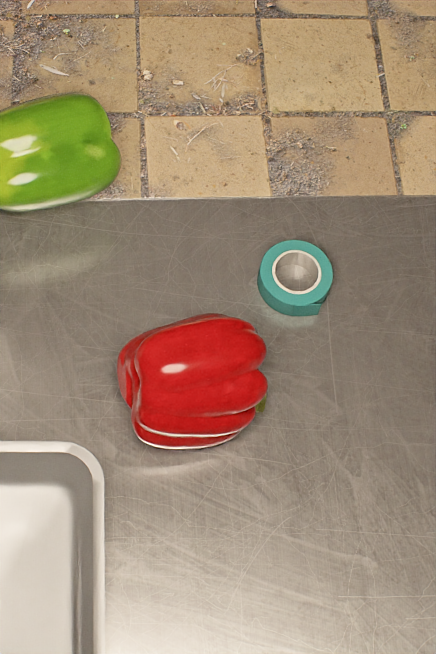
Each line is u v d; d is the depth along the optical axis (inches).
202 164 38.09
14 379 34.82
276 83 39.55
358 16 40.97
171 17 40.26
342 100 39.52
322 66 39.99
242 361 32.34
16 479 33.37
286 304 35.78
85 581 32.00
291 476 34.40
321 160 38.53
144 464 34.17
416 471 34.78
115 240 36.85
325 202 38.01
